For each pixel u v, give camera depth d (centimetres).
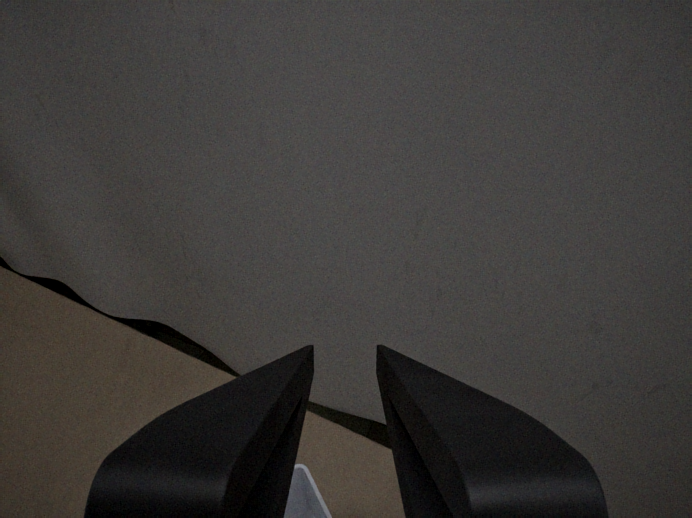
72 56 23.5
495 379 25.0
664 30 12.0
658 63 12.5
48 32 23.4
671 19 11.8
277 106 19.3
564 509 6.5
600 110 14.0
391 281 24.3
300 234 24.1
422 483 10.5
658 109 13.2
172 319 40.9
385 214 21.4
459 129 17.0
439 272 22.3
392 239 22.3
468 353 24.9
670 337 18.0
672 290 16.6
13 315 43.9
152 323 133.9
